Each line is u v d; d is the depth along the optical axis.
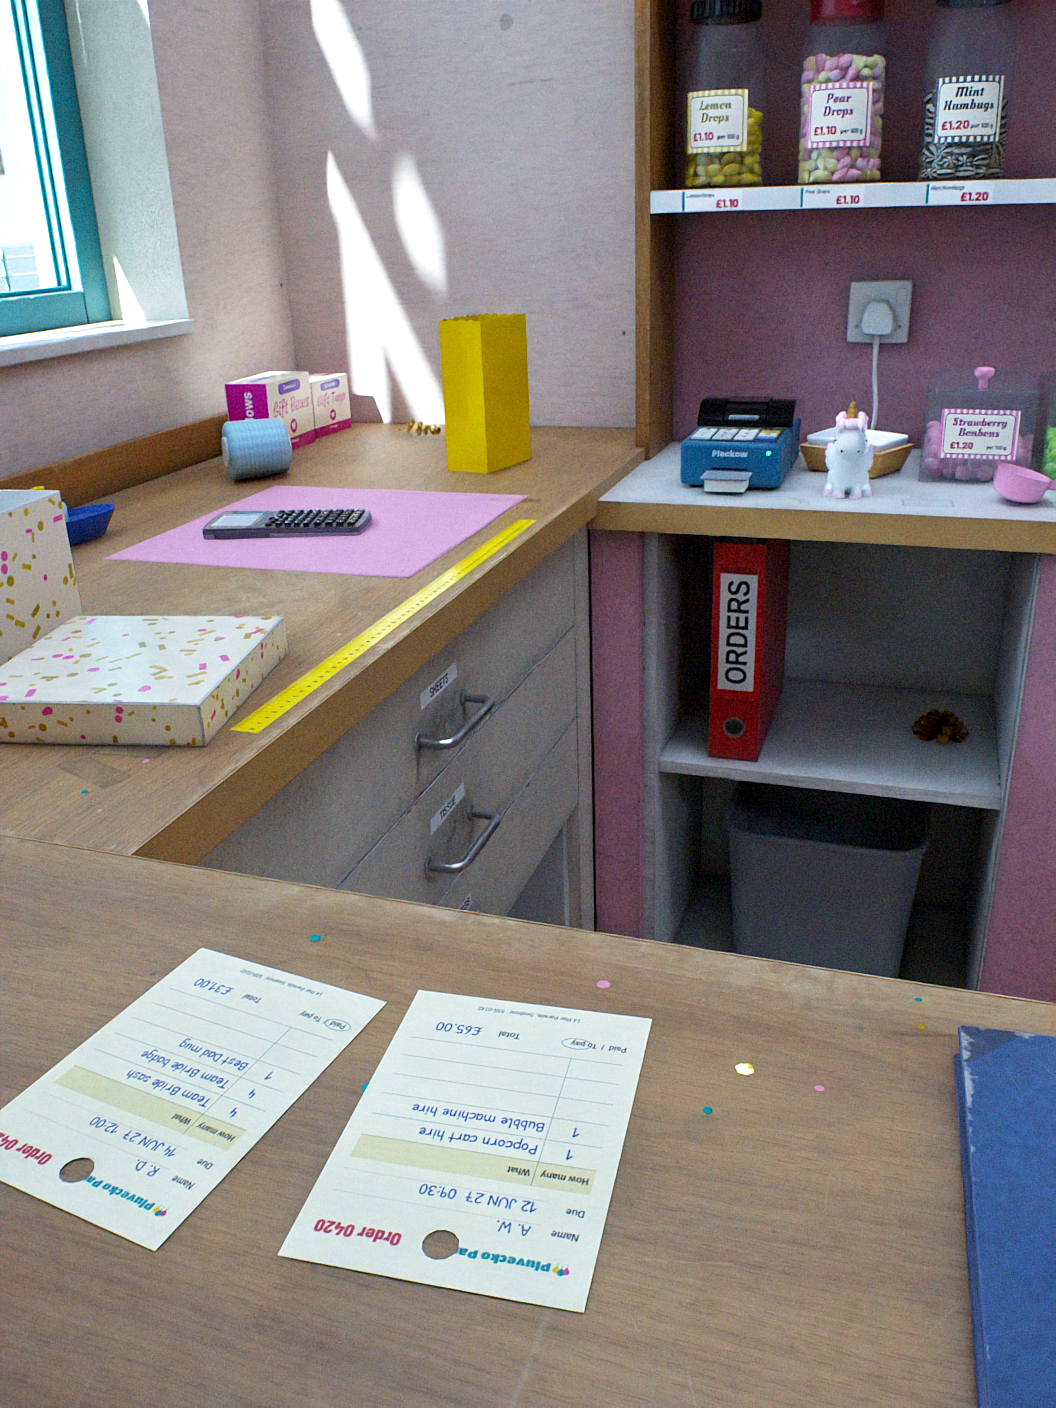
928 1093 0.442
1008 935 1.532
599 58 1.658
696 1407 0.327
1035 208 1.545
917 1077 0.450
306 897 0.589
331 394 1.881
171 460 1.638
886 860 1.643
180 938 0.558
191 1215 0.399
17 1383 0.340
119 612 1.044
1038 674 1.388
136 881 0.609
